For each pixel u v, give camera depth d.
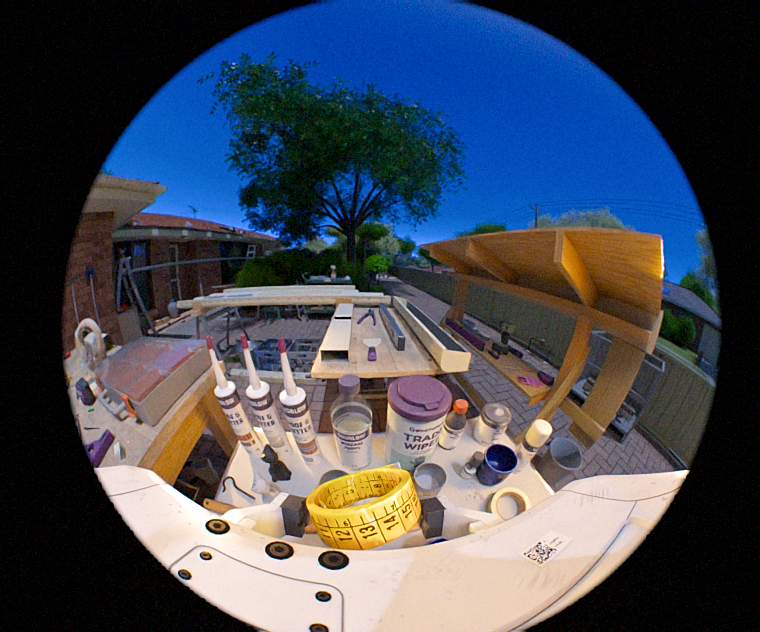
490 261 1.051
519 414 1.370
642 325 0.317
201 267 4.027
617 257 0.284
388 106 2.644
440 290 6.712
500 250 0.915
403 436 0.307
